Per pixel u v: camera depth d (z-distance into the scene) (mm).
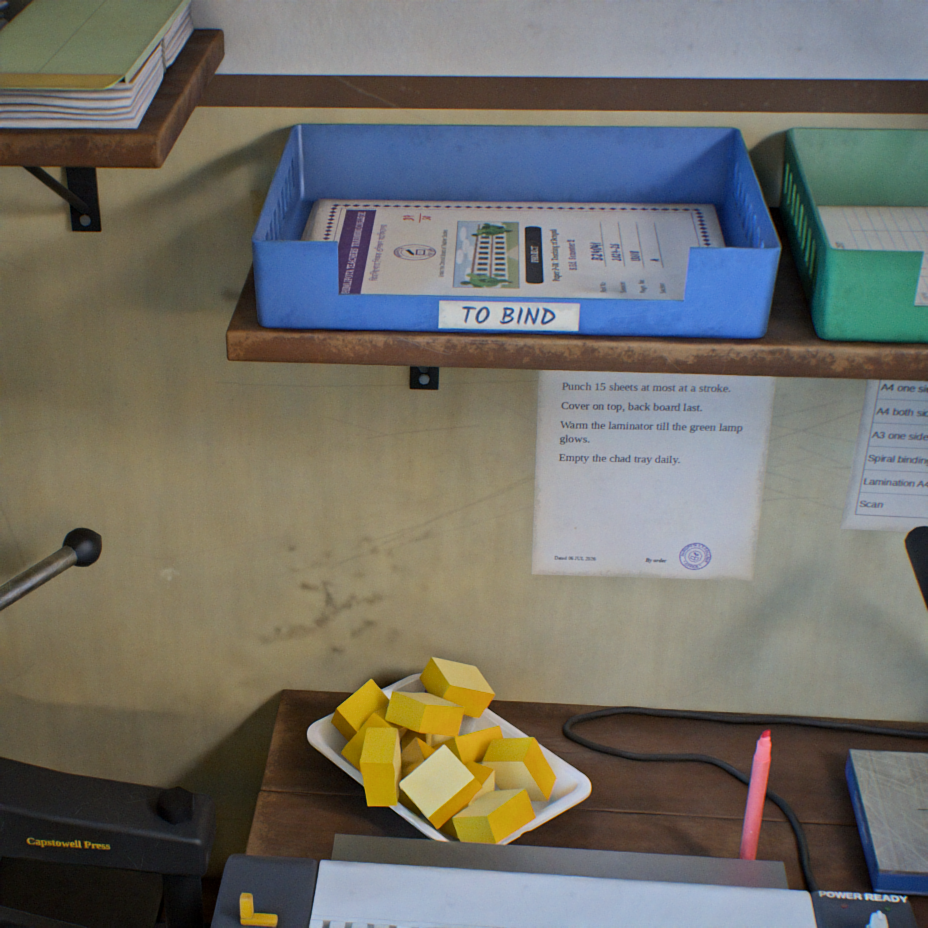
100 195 1355
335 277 1092
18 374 1448
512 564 1485
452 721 1417
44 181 1232
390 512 1473
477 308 1092
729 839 1386
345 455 1449
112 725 1635
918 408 1361
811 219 1113
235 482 1477
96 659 1596
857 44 1222
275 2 1259
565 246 1206
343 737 1487
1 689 1629
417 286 1151
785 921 1152
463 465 1440
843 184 1262
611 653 1520
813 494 1413
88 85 1029
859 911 1153
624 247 1201
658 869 1267
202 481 1481
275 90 1293
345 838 1306
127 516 1509
